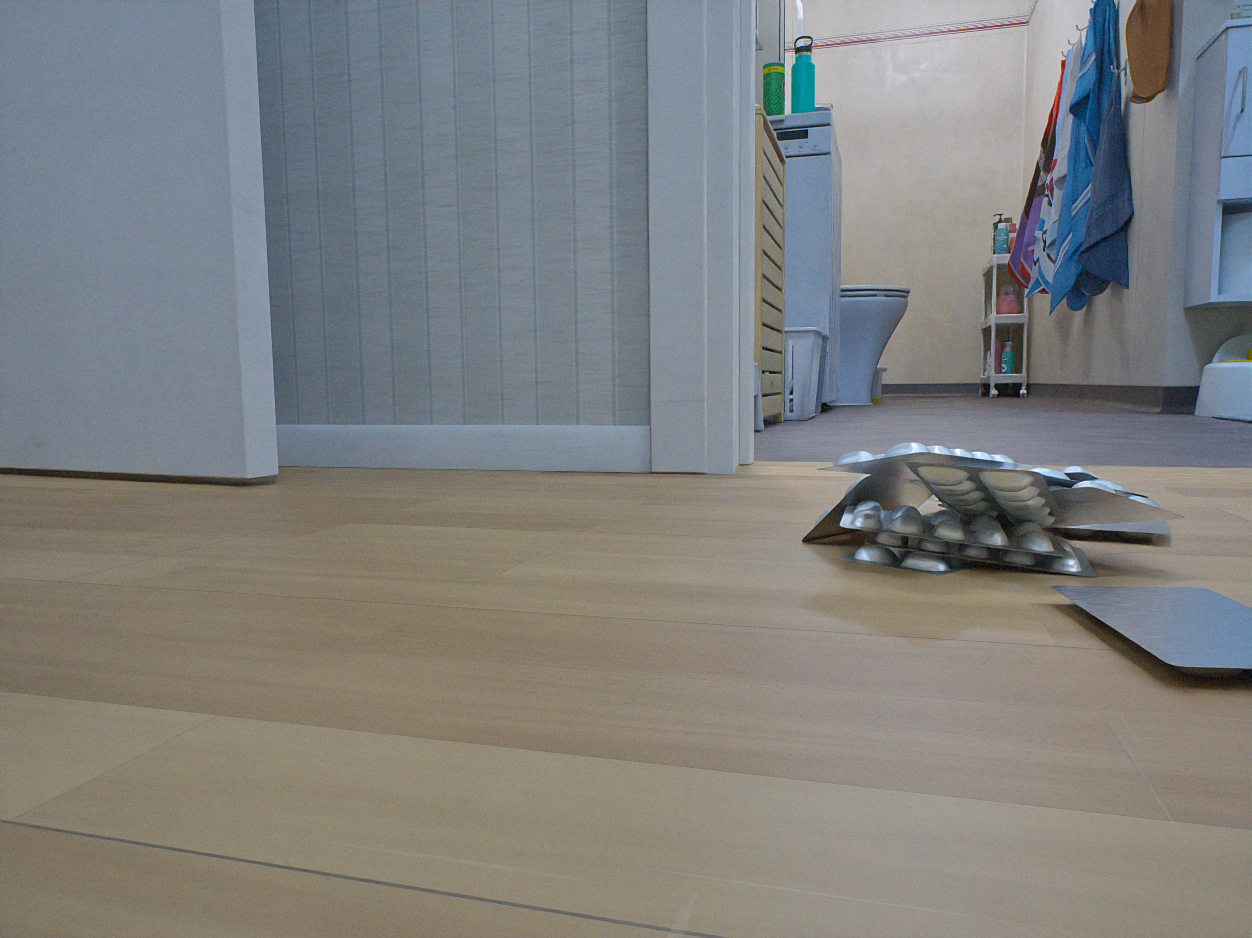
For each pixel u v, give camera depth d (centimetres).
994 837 18.7
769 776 21.7
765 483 83.8
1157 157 242.1
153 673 30.1
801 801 20.4
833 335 279.7
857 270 515.6
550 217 95.2
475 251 98.0
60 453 95.7
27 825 19.7
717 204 90.2
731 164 89.4
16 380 97.5
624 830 19.2
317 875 17.6
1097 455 109.9
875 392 361.2
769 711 26.0
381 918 16.1
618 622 35.8
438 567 47.0
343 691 28.1
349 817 19.9
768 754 23.0
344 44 99.8
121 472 92.1
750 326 94.8
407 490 81.4
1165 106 235.9
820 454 115.9
